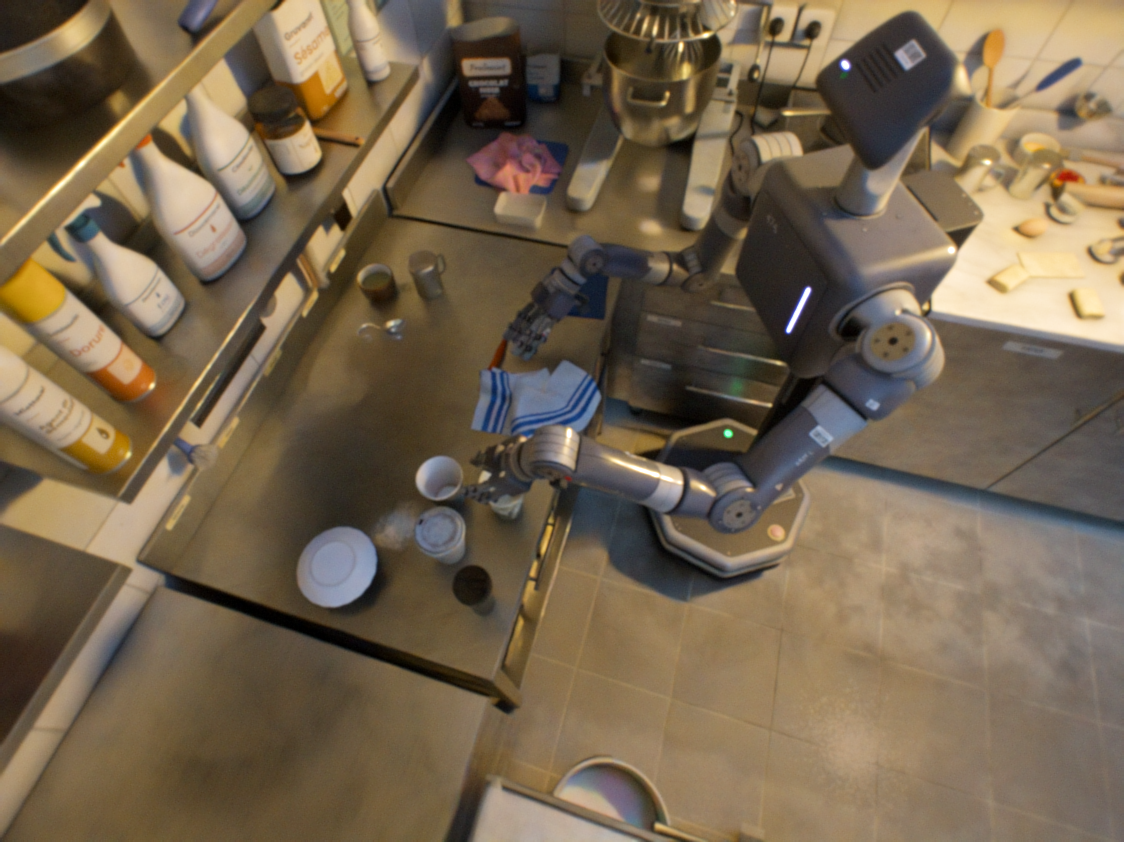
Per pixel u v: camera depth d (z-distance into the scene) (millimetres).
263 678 1073
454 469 1174
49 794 1001
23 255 547
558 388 1323
